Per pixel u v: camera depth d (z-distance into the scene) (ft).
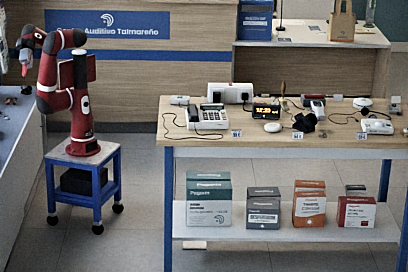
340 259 14.928
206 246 15.187
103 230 15.516
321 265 14.718
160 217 16.254
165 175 13.346
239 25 19.374
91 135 15.267
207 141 12.983
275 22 21.158
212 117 13.450
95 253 14.911
